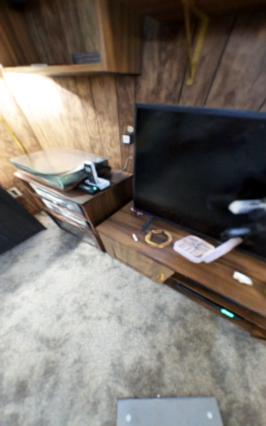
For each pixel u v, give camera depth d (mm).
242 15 340
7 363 746
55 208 1061
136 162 531
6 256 1208
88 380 708
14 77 845
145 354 781
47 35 588
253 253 570
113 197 835
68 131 953
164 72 488
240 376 727
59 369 734
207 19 369
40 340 815
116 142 816
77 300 970
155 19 386
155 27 423
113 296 993
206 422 619
